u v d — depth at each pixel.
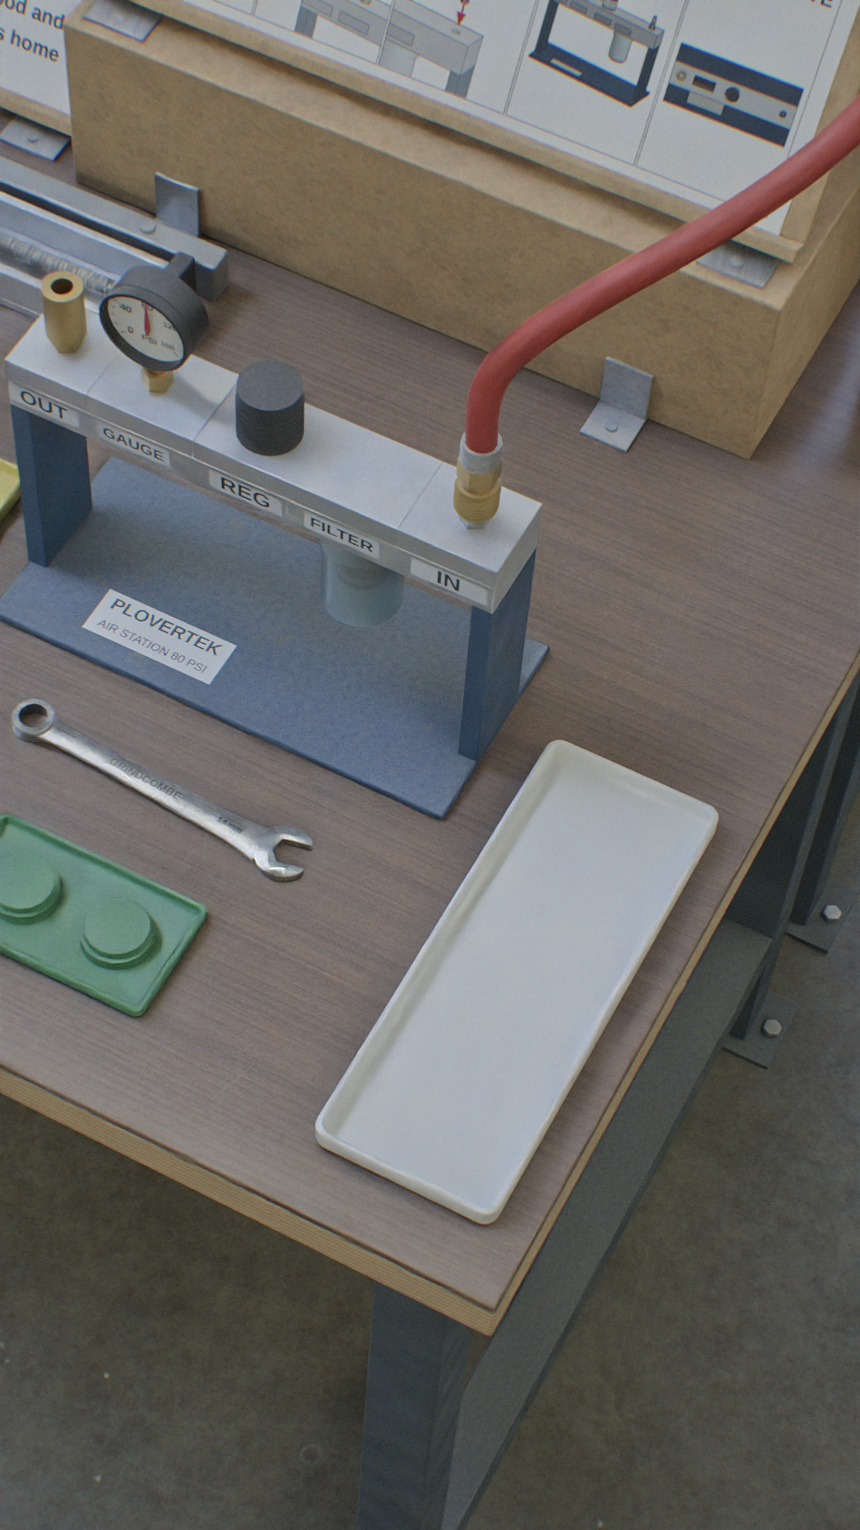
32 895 1.466
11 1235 2.303
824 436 1.679
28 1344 2.253
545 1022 1.452
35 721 1.543
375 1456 1.732
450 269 1.661
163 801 1.512
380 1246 1.384
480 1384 2.062
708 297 1.576
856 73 1.517
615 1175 2.158
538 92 1.589
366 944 1.476
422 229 1.645
